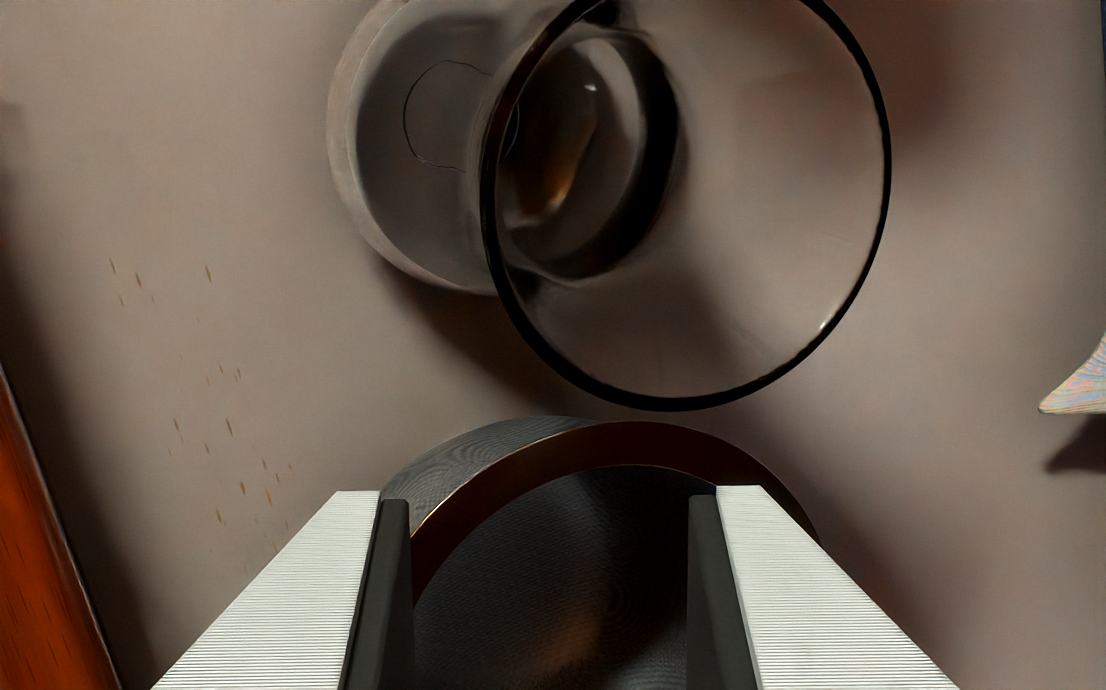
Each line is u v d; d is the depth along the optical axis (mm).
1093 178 367
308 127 300
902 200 350
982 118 354
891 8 340
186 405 302
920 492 367
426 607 327
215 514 309
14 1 278
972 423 369
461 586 329
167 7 287
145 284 295
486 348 322
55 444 295
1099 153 367
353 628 110
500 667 333
